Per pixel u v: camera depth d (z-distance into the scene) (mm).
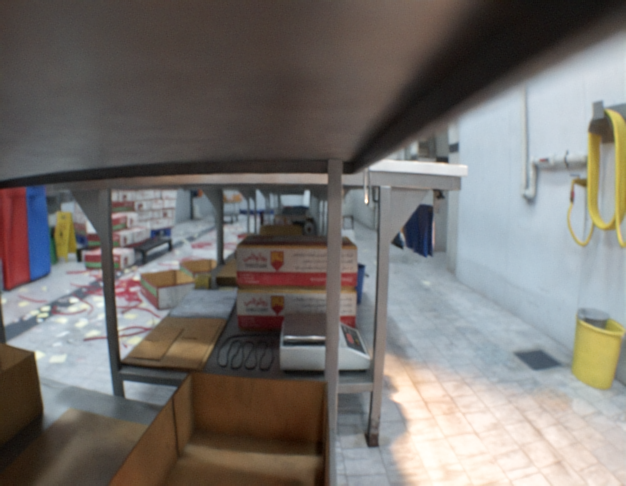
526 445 1182
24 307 2611
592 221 1637
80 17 135
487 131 3162
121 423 962
